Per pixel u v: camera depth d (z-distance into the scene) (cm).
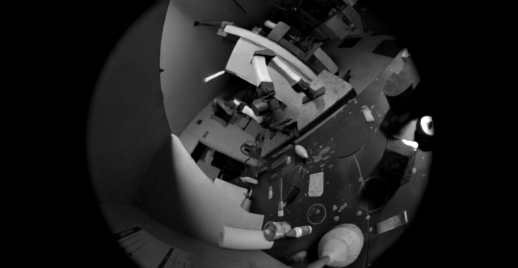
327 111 37.7
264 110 38.3
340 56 121.3
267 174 63.9
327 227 15.5
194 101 231.0
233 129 356.7
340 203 17.0
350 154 20.9
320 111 40.7
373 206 7.6
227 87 475.0
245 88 573.6
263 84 37.1
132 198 11.0
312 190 28.9
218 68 238.8
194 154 483.7
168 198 24.9
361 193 12.7
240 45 84.4
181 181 32.7
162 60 54.1
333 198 20.0
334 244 6.9
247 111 77.7
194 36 68.7
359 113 20.8
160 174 27.6
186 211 26.8
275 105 39.5
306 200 28.7
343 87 28.8
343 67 113.0
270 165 66.3
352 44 74.4
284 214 33.2
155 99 18.5
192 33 59.9
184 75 124.3
